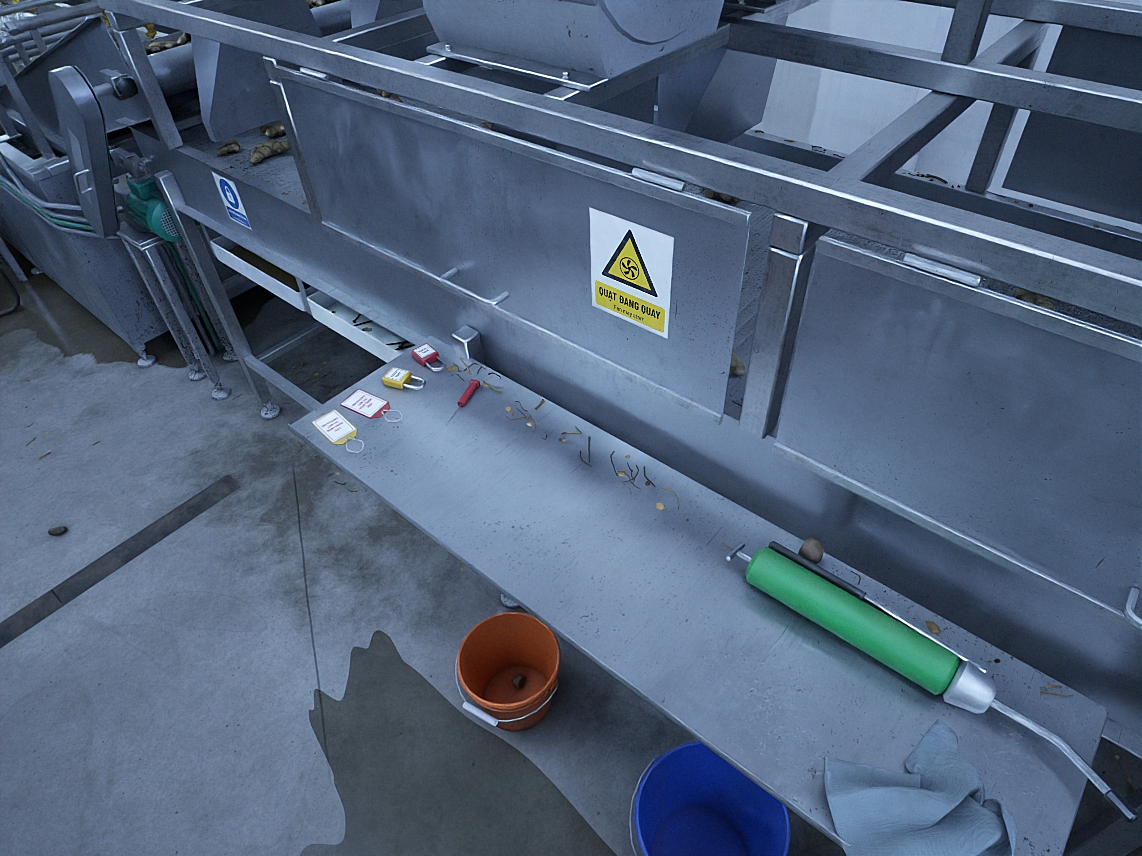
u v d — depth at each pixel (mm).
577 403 1263
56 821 1585
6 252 3233
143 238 2222
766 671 878
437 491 1114
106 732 1734
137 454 2447
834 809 745
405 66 1017
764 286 801
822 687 860
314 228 1561
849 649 894
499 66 978
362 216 1289
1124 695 836
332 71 1113
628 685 876
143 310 2699
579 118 844
